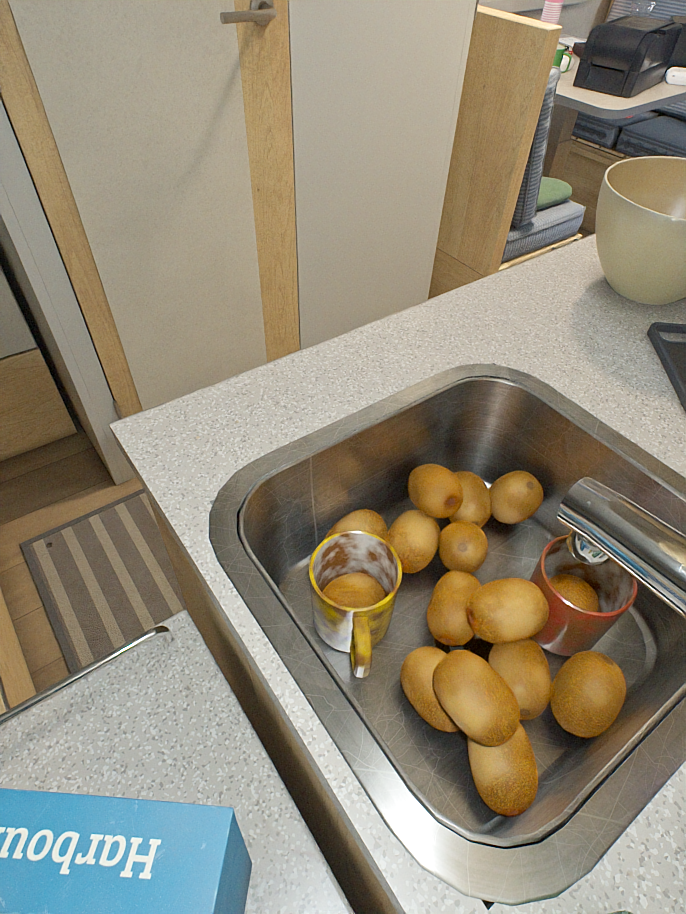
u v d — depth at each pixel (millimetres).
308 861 376
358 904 467
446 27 1348
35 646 1280
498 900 287
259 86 1170
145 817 275
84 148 1051
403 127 1443
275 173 1306
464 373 574
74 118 1015
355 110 1334
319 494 527
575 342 622
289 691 352
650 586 232
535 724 472
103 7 949
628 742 340
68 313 1221
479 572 570
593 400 555
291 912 359
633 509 241
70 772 407
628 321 654
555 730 470
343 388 554
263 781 406
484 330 632
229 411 525
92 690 445
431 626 500
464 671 405
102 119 1040
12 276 1470
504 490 574
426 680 448
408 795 314
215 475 470
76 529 1490
